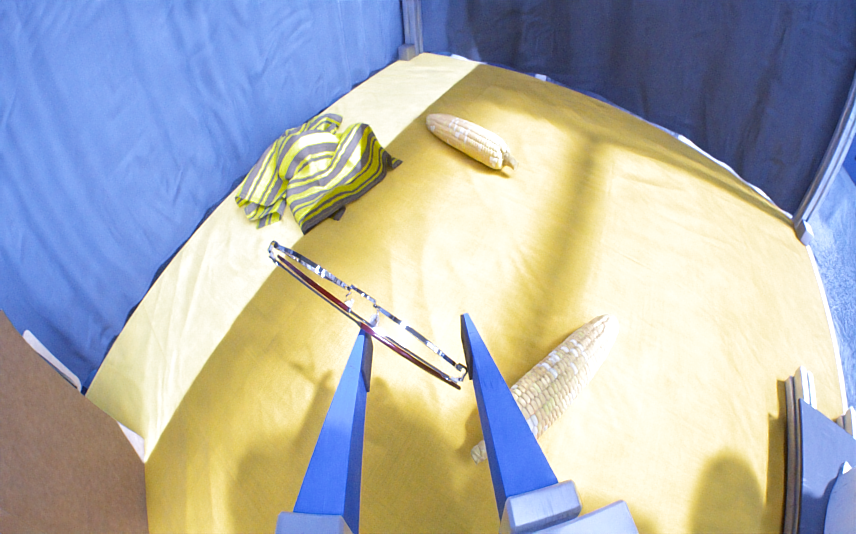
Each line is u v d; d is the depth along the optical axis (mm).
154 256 394
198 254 418
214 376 303
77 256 235
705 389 271
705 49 438
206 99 407
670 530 199
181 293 374
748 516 176
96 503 124
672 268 371
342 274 383
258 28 432
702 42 433
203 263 406
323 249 408
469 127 481
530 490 98
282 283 378
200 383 297
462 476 254
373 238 415
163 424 261
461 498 243
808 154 339
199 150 421
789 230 421
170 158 370
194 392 290
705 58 451
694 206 448
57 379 122
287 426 277
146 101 292
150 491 212
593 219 425
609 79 637
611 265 377
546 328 332
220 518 216
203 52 356
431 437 274
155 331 335
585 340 274
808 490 128
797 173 385
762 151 443
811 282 335
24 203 119
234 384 299
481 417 144
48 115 129
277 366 314
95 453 150
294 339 333
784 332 289
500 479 106
